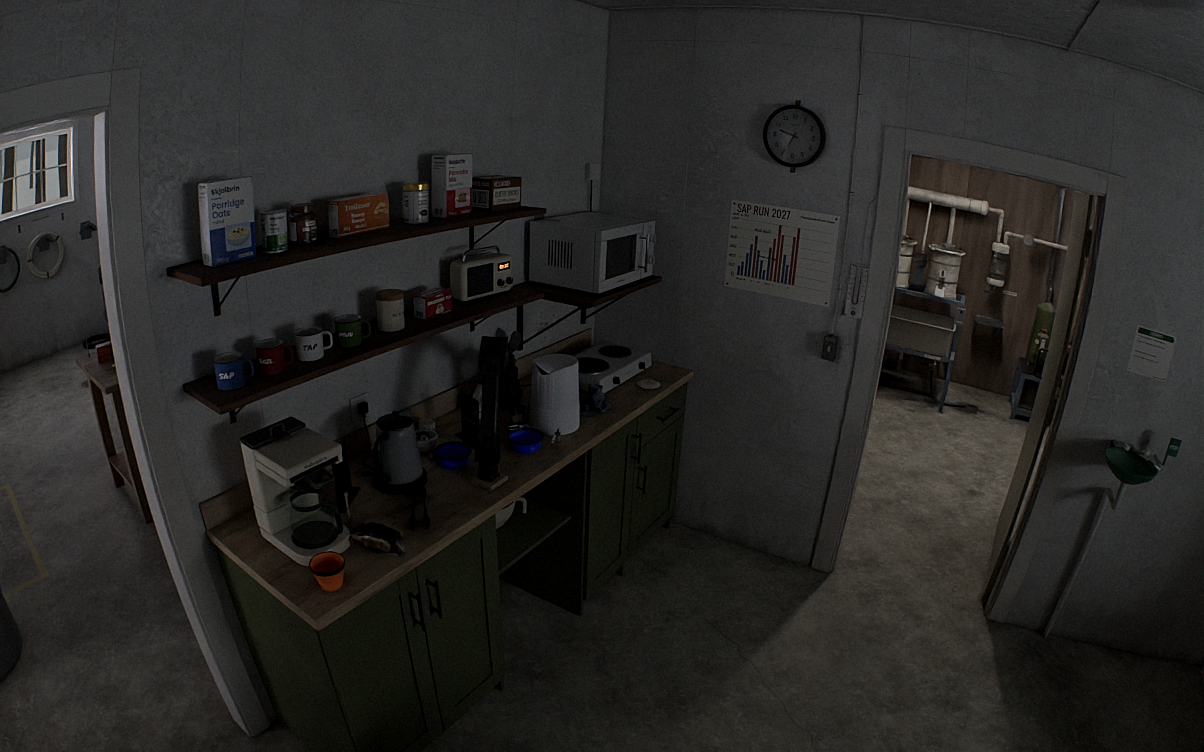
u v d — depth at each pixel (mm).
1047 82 2017
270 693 1969
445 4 2043
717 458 3323
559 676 2471
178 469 1591
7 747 1332
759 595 3001
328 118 1793
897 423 4920
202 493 1689
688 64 2787
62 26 944
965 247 5454
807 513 3146
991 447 4559
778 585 3073
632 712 2310
